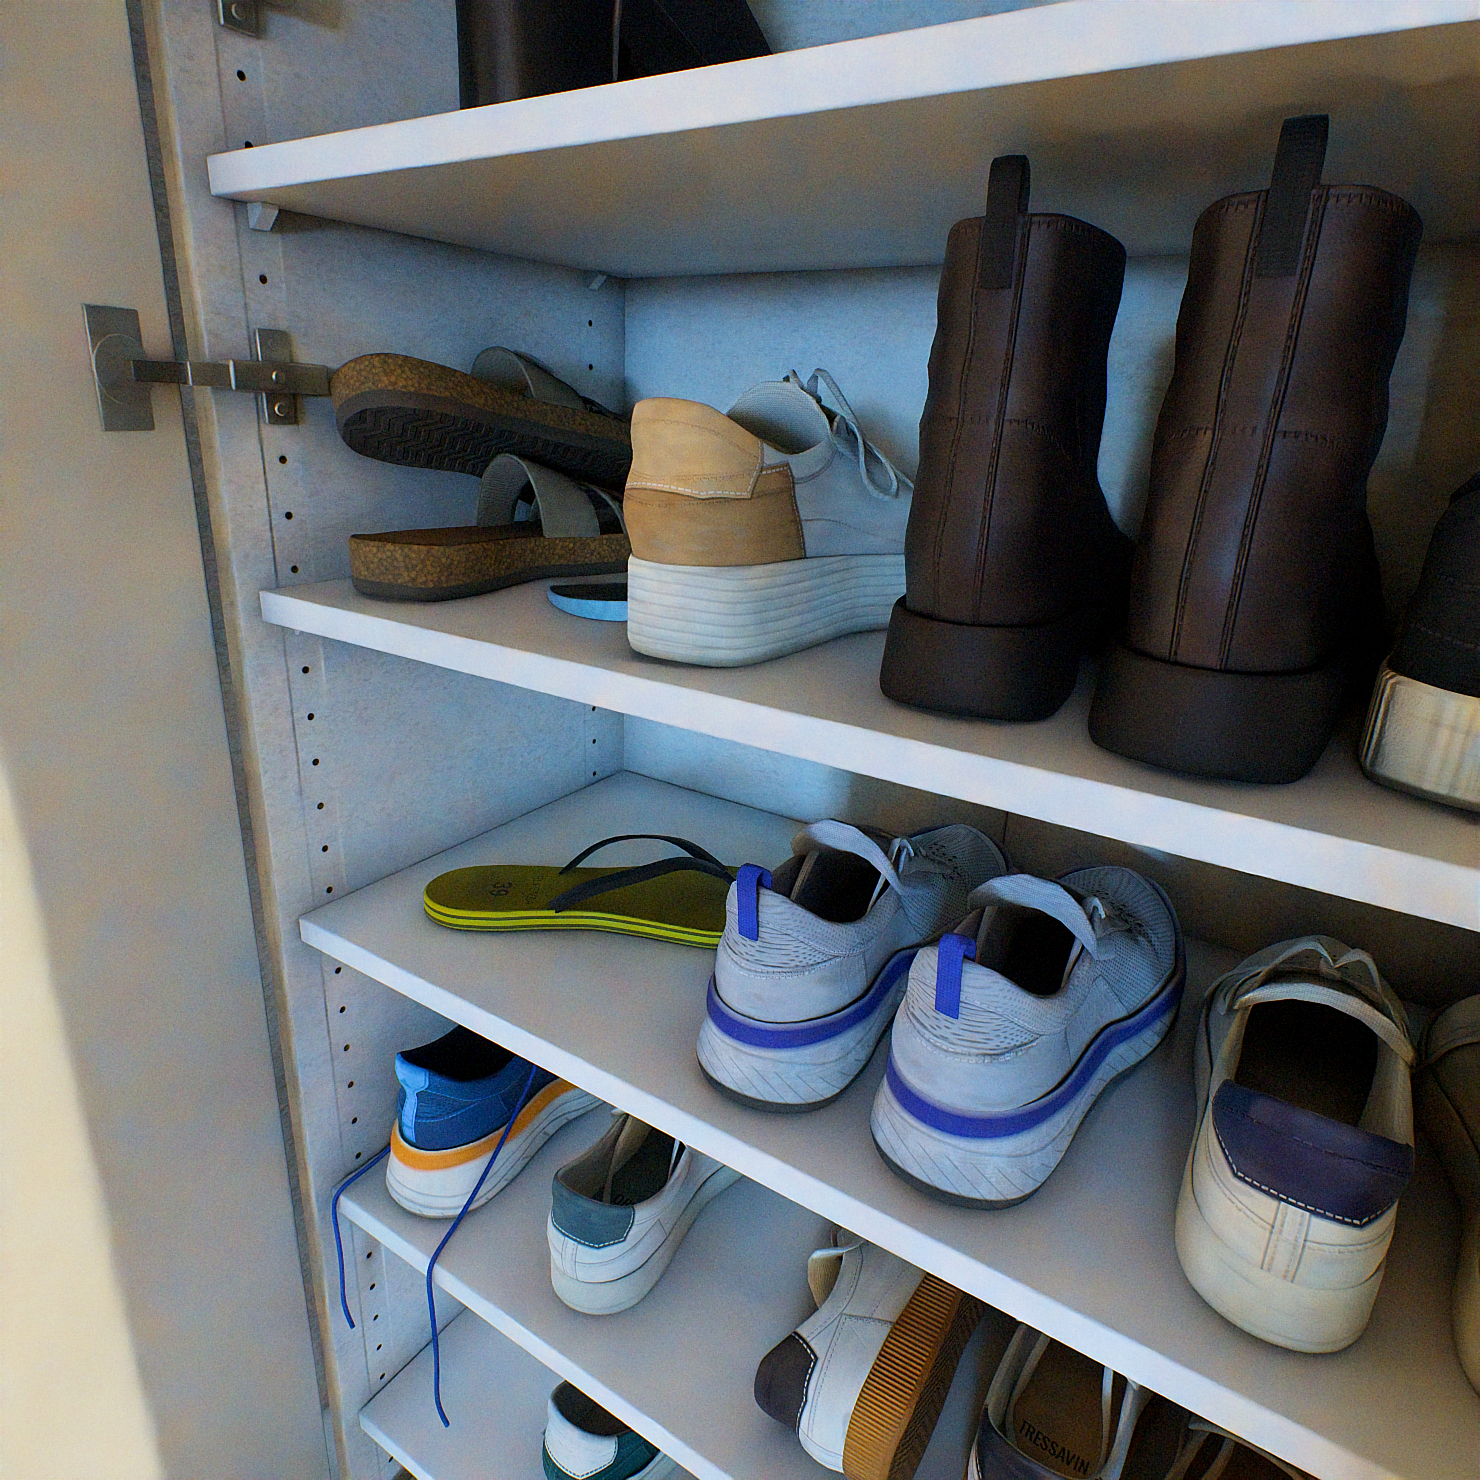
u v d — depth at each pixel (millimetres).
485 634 470
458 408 547
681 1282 625
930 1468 521
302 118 517
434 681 675
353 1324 712
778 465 415
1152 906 559
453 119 388
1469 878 261
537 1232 658
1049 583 357
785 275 679
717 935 593
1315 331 274
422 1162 653
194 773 531
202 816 540
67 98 417
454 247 615
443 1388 779
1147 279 557
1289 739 307
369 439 551
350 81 535
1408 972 572
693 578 408
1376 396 290
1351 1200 331
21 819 439
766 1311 607
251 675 558
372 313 576
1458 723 286
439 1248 634
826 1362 511
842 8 613
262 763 575
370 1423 752
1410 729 300
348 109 538
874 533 489
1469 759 286
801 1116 461
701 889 647
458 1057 732
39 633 436
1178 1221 392
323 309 549
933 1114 404
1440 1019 492
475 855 708
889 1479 482
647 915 609
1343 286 271
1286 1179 338
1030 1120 404
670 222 509
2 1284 459
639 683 408
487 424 566
